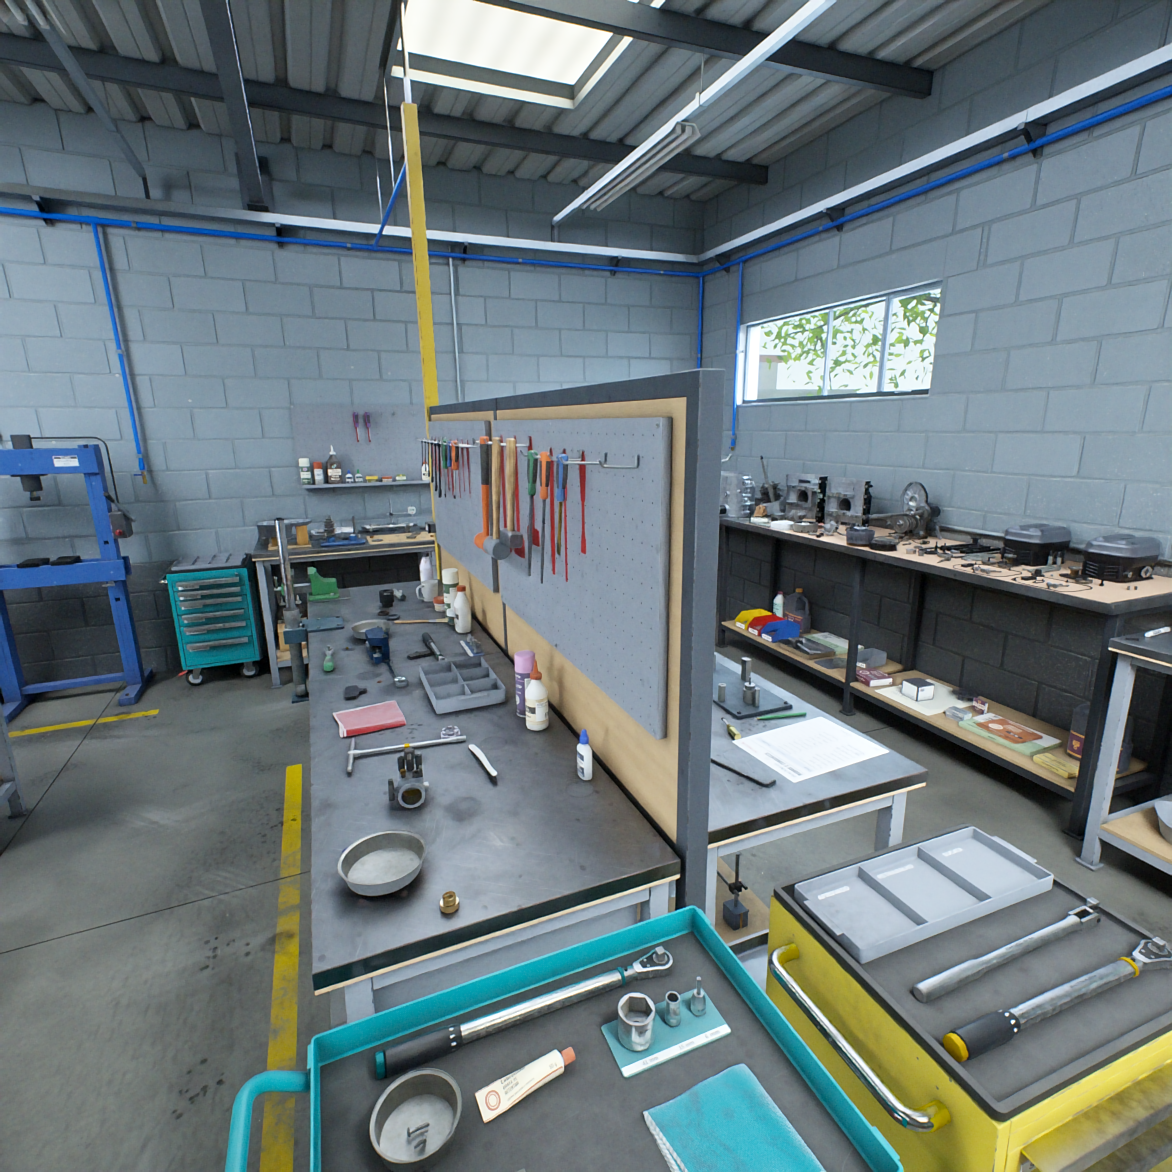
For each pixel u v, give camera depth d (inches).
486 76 139.86
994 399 131.09
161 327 165.15
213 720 151.20
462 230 186.47
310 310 176.47
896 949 42.40
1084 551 109.01
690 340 221.14
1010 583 106.77
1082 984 39.00
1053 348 120.37
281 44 125.90
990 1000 38.97
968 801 115.66
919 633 153.02
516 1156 31.99
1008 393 128.48
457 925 41.09
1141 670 113.23
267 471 180.92
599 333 208.34
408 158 114.27
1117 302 110.86
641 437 44.79
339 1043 36.88
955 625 144.21
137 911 92.92
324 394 182.11
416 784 52.96
